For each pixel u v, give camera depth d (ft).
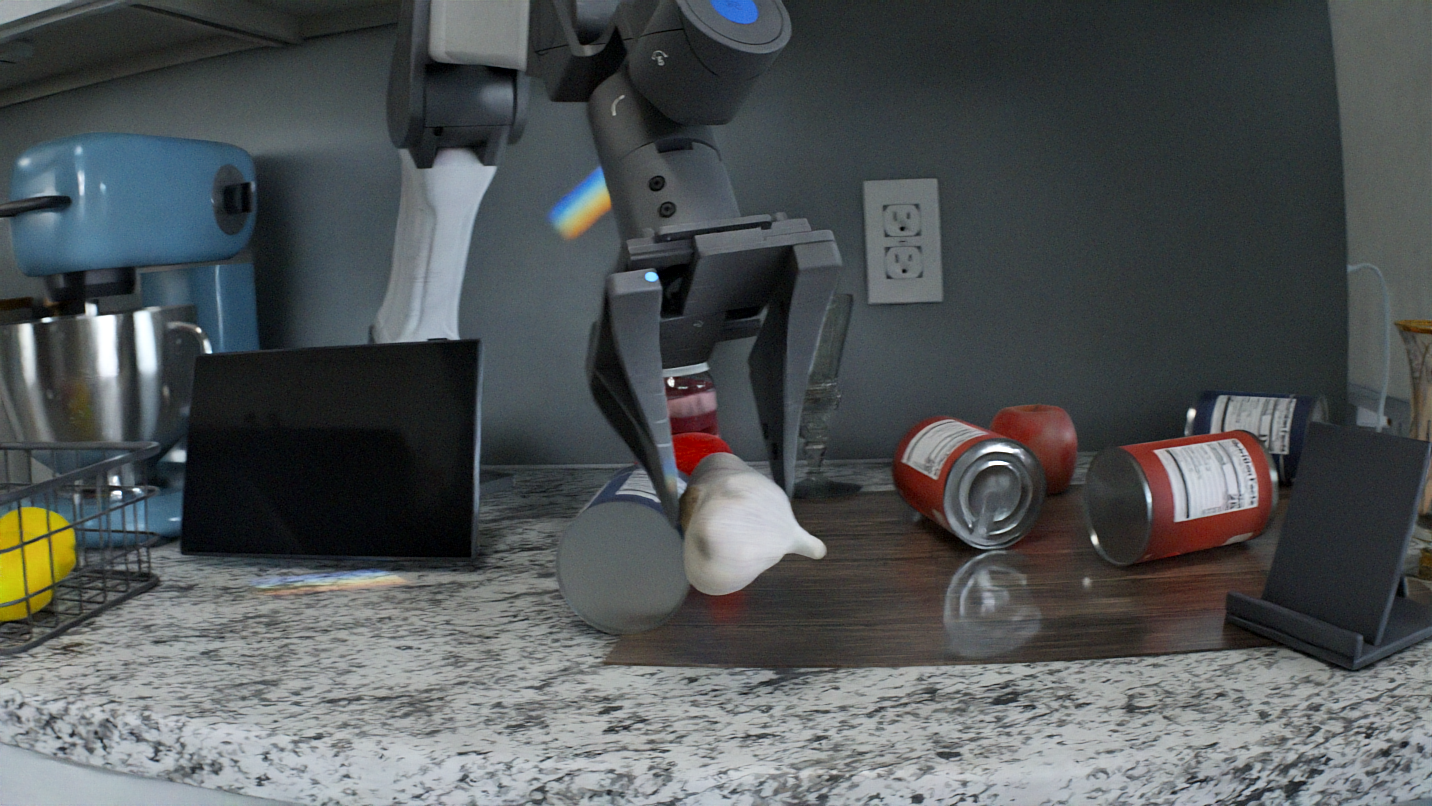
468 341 2.592
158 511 2.755
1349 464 1.689
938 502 2.418
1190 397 3.294
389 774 1.549
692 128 1.707
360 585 2.393
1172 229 3.244
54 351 2.620
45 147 2.693
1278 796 1.323
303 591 2.349
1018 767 1.394
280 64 3.689
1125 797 1.362
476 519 2.492
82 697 1.684
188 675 1.820
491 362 3.677
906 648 1.857
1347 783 1.302
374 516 2.515
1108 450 2.218
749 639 1.958
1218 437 2.217
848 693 1.698
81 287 2.787
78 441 2.695
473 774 1.523
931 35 3.304
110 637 2.007
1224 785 1.335
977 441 2.395
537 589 2.337
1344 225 3.132
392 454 2.547
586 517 2.004
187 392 2.961
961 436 2.475
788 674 1.796
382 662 1.910
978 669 1.748
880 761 1.451
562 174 3.559
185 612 2.187
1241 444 2.191
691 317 1.661
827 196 3.423
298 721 1.637
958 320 3.398
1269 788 1.324
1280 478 2.696
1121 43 3.200
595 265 3.576
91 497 2.814
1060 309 3.338
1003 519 2.413
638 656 1.900
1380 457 1.625
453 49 2.332
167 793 1.779
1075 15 3.215
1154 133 3.217
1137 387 3.322
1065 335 3.344
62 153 2.662
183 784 1.768
